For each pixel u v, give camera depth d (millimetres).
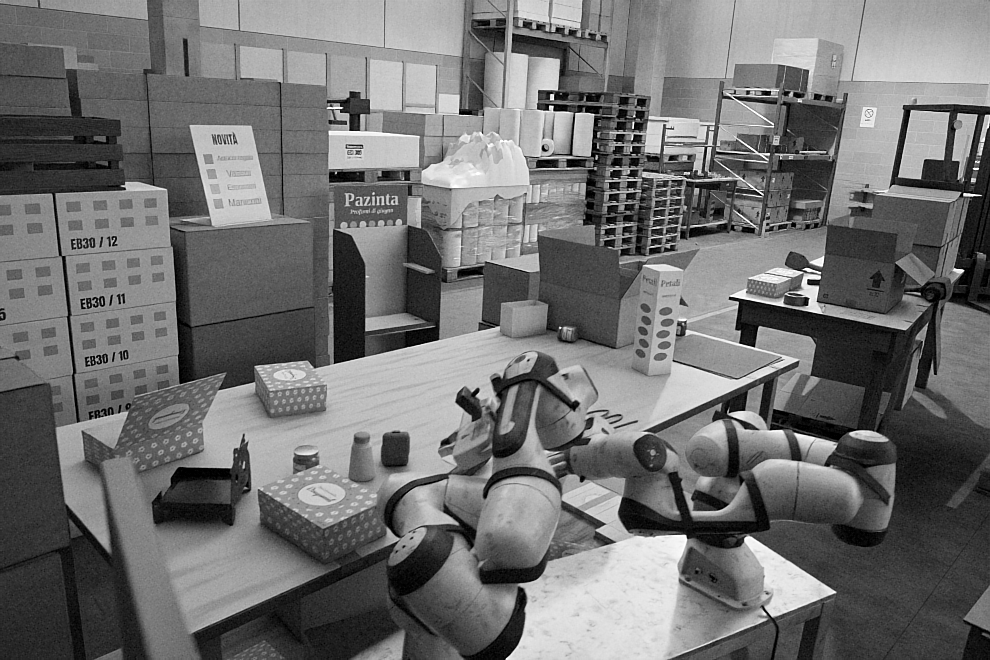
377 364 2583
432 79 10556
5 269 2626
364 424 2095
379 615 1575
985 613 1575
